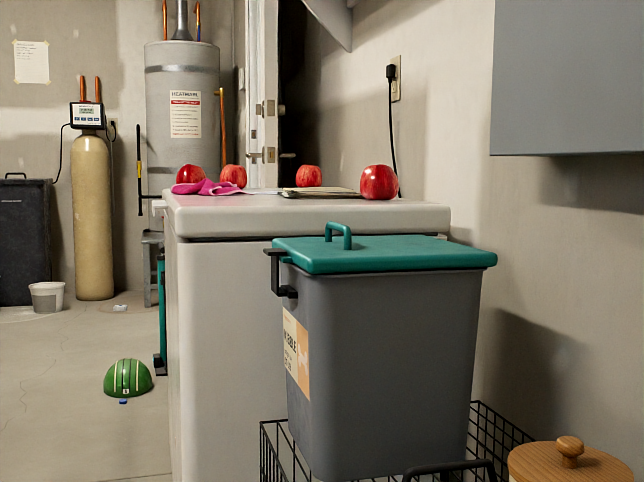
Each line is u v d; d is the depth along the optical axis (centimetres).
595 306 96.0
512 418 119.0
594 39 78.8
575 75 82.5
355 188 204.6
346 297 85.9
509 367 119.5
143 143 470.7
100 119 426.6
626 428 90.4
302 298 90.5
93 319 388.2
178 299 117.4
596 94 78.7
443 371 91.5
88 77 455.7
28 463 200.7
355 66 201.2
